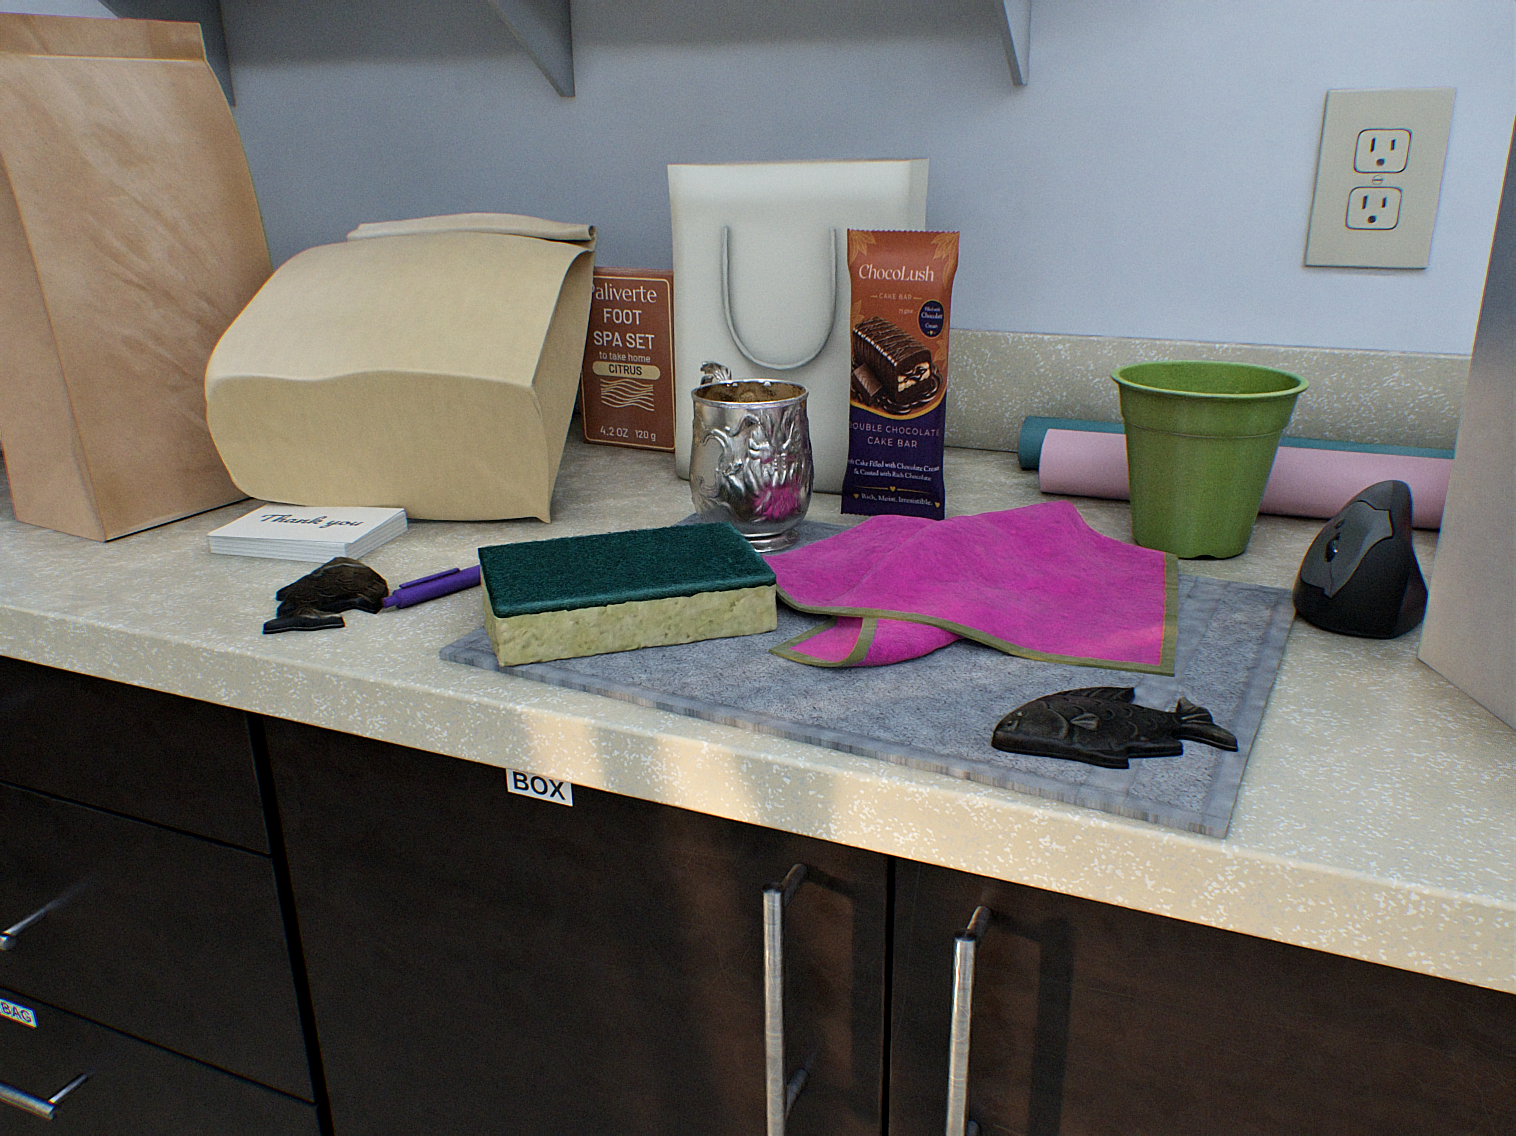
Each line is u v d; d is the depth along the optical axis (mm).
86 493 871
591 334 1064
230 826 797
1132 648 647
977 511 895
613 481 985
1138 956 558
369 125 1224
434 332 843
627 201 1137
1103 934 562
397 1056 803
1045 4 942
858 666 636
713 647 662
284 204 1299
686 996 681
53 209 808
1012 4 894
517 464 850
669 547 713
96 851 868
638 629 655
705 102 1076
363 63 1204
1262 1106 557
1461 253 885
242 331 851
